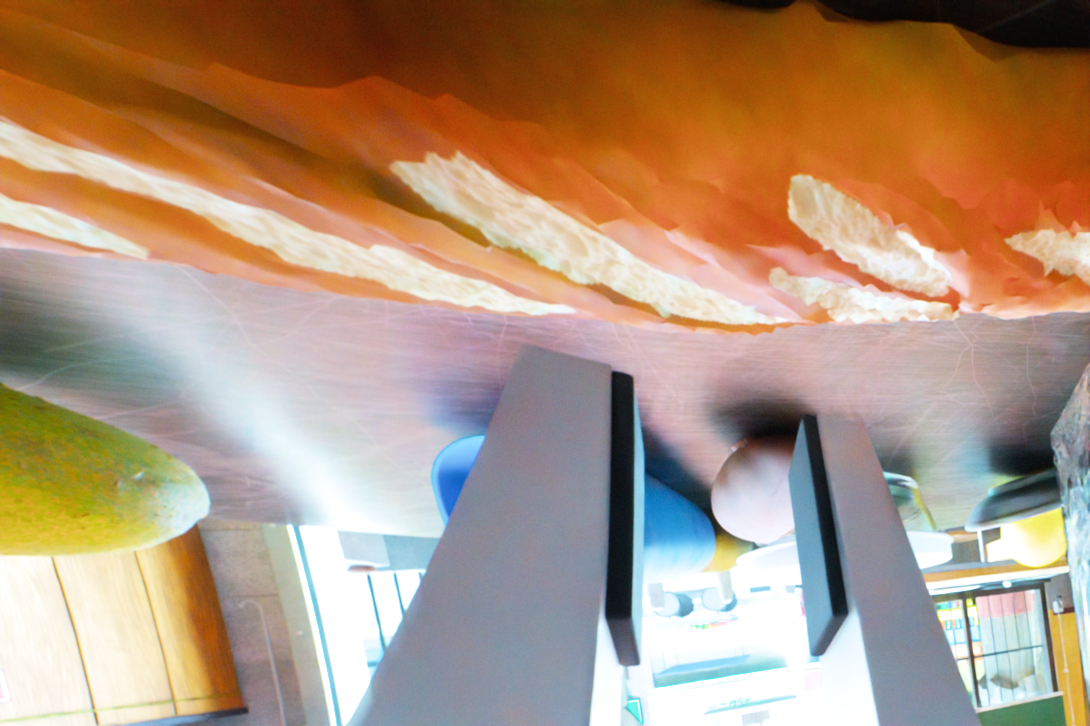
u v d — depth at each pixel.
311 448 0.192
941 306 0.103
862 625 0.053
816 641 0.062
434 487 0.187
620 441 0.052
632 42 0.066
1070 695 3.672
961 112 0.074
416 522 0.287
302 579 2.451
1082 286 0.102
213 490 0.225
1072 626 3.725
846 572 0.057
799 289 0.089
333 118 0.065
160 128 0.065
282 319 0.128
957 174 0.078
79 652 2.066
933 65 0.072
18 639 1.968
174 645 2.271
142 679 2.184
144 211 0.074
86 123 0.065
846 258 0.085
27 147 0.068
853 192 0.076
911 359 0.167
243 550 2.452
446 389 0.158
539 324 0.131
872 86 0.071
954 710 0.052
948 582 1.986
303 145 0.067
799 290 0.089
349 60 0.063
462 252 0.076
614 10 0.066
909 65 0.072
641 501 0.060
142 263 0.114
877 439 0.236
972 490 0.367
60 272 0.117
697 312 0.094
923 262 0.088
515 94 0.065
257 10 0.061
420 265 0.082
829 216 0.078
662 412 0.183
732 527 0.208
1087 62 0.079
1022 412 0.227
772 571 0.272
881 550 0.059
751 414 0.193
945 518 0.467
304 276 0.082
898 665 0.052
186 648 2.304
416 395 0.160
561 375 0.052
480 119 0.065
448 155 0.067
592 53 0.066
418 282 0.085
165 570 2.293
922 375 0.179
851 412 0.202
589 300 0.086
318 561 2.530
